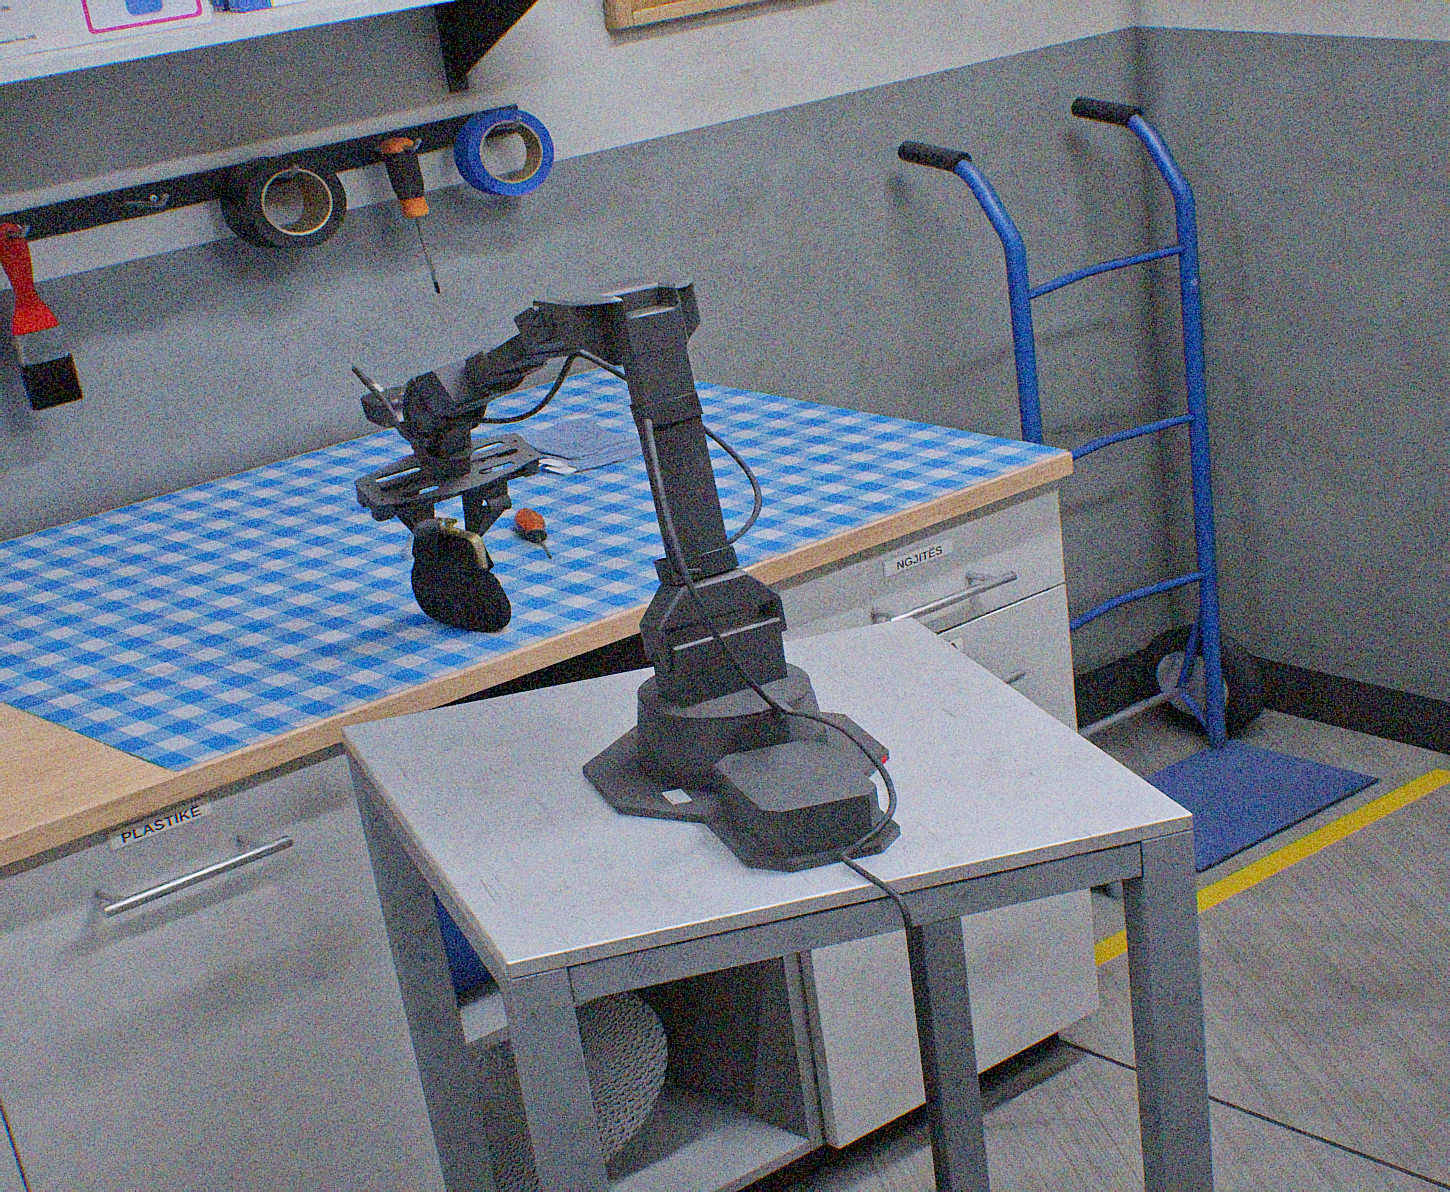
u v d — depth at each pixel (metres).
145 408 2.847
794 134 3.326
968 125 3.517
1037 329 3.716
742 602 1.994
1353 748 3.875
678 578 1.961
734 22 3.213
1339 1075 3.041
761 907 1.835
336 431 3.012
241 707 2.274
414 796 2.061
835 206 3.405
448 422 2.252
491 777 2.083
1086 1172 2.900
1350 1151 2.894
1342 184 3.540
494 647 2.356
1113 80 3.672
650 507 2.691
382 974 2.375
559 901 1.869
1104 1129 2.978
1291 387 3.744
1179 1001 1.983
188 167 2.798
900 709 2.140
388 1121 2.430
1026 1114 3.021
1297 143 3.563
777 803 1.879
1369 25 3.409
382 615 2.459
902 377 3.571
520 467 2.314
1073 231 3.707
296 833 2.269
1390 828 3.621
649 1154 2.853
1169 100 3.681
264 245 2.827
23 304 2.664
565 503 2.728
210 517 2.788
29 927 2.125
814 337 3.447
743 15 3.219
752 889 1.860
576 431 2.920
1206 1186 2.070
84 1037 2.189
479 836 1.982
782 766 1.938
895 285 3.514
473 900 1.882
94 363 2.792
